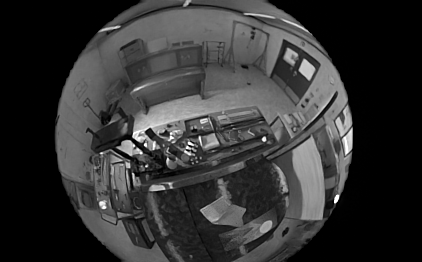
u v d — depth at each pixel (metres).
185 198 0.663
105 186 0.549
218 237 0.502
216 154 0.859
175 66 1.484
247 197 0.682
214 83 2.613
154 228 0.494
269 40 1.907
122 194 0.789
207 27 1.898
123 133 0.321
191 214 0.620
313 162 0.571
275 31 1.228
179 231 0.510
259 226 0.517
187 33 2.029
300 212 0.564
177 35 2.009
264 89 2.674
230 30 2.052
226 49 2.959
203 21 1.612
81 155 0.882
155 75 1.462
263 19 1.036
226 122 1.001
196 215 0.617
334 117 0.701
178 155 0.849
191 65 1.566
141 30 1.211
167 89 1.907
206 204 0.666
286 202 0.594
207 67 3.189
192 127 0.910
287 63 1.989
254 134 0.930
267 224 0.511
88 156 1.146
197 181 1.451
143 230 0.689
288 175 1.028
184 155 0.796
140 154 0.744
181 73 1.489
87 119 1.249
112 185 0.814
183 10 0.972
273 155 1.638
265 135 0.930
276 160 1.313
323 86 0.821
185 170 0.770
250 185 0.732
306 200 0.543
